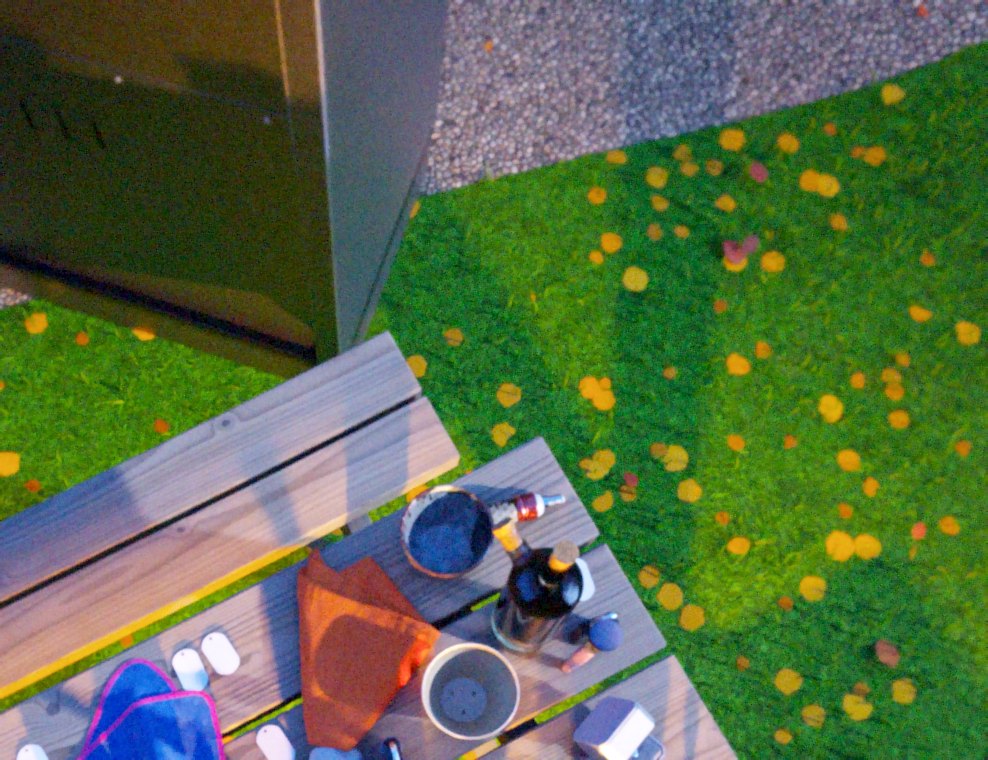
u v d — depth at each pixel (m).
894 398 1.780
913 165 1.872
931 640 1.694
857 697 1.676
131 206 1.439
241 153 1.227
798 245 1.835
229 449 1.303
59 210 1.520
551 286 1.827
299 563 0.961
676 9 1.942
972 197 1.858
